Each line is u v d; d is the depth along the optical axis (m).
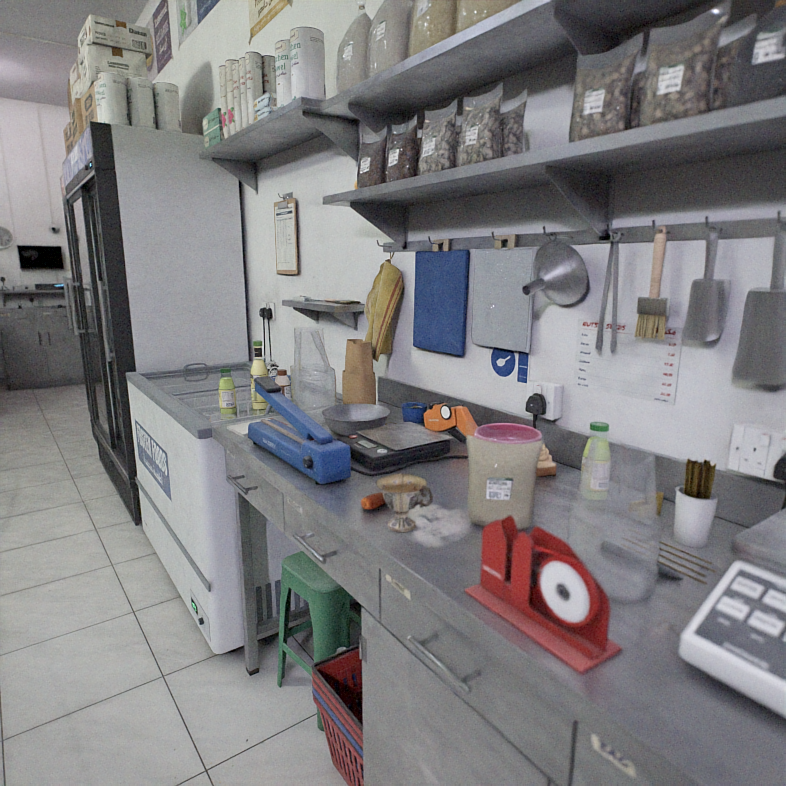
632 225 1.175
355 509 1.115
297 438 1.372
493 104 1.201
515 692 0.766
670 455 1.170
